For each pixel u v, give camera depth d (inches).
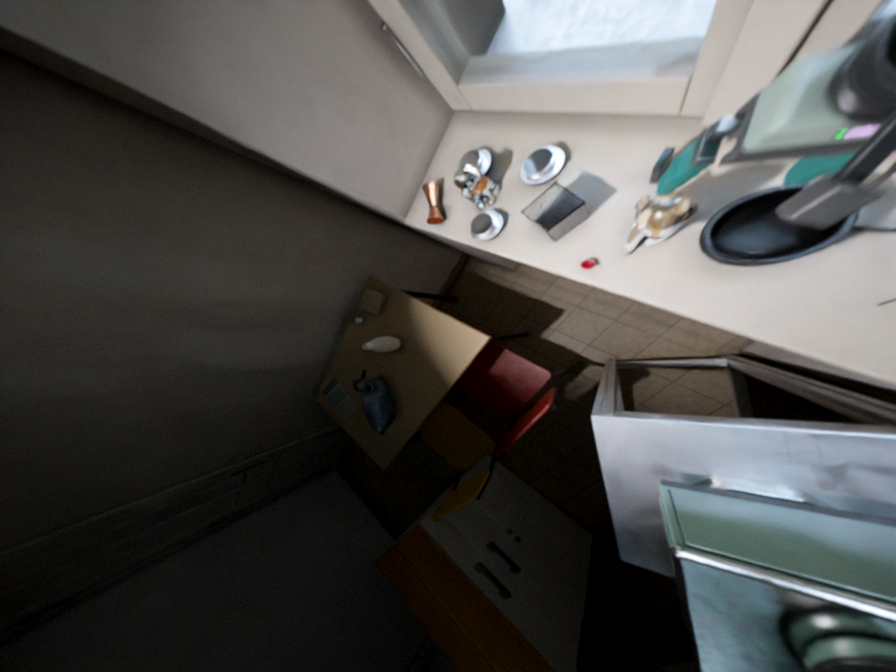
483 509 53.92
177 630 60.78
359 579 81.08
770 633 10.32
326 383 59.96
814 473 14.98
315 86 16.93
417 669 68.02
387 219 42.61
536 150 19.09
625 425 20.07
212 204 27.18
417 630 74.90
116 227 23.95
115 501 46.86
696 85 12.69
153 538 63.10
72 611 58.30
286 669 60.99
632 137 17.11
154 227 25.57
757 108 6.72
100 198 22.20
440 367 40.02
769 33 9.39
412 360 43.25
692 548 12.04
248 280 34.97
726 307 15.63
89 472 39.49
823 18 8.85
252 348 43.04
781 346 14.69
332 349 56.87
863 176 5.53
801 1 8.32
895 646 8.48
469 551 45.02
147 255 26.67
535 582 44.03
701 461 17.77
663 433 18.77
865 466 13.94
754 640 10.62
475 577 41.59
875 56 4.87
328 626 69.62
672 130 15.99
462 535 47.22
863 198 5.47
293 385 56.79
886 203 12.21
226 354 40.66
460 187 20.64
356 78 17.99
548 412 59.79
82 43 11.24
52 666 51.77
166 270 28.53
